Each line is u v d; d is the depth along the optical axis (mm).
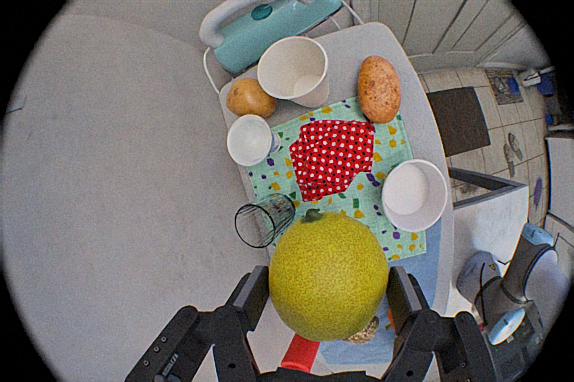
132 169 195
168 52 260
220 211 344
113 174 166
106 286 123
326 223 93
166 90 261
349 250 80
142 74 208
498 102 565
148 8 143
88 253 114
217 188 351
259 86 257
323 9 219
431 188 232
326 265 78
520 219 188
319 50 177
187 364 50
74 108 100
